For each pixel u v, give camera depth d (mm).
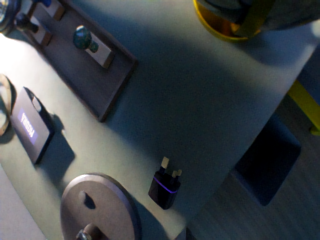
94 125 302
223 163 256
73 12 279
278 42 208
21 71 333
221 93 243
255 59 222
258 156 879
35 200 366
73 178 328
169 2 242
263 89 225
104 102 287
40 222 372
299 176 837
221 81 241
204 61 243
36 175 355
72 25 283
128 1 257
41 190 357
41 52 294
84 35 212
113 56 265
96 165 311
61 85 310
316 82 559
